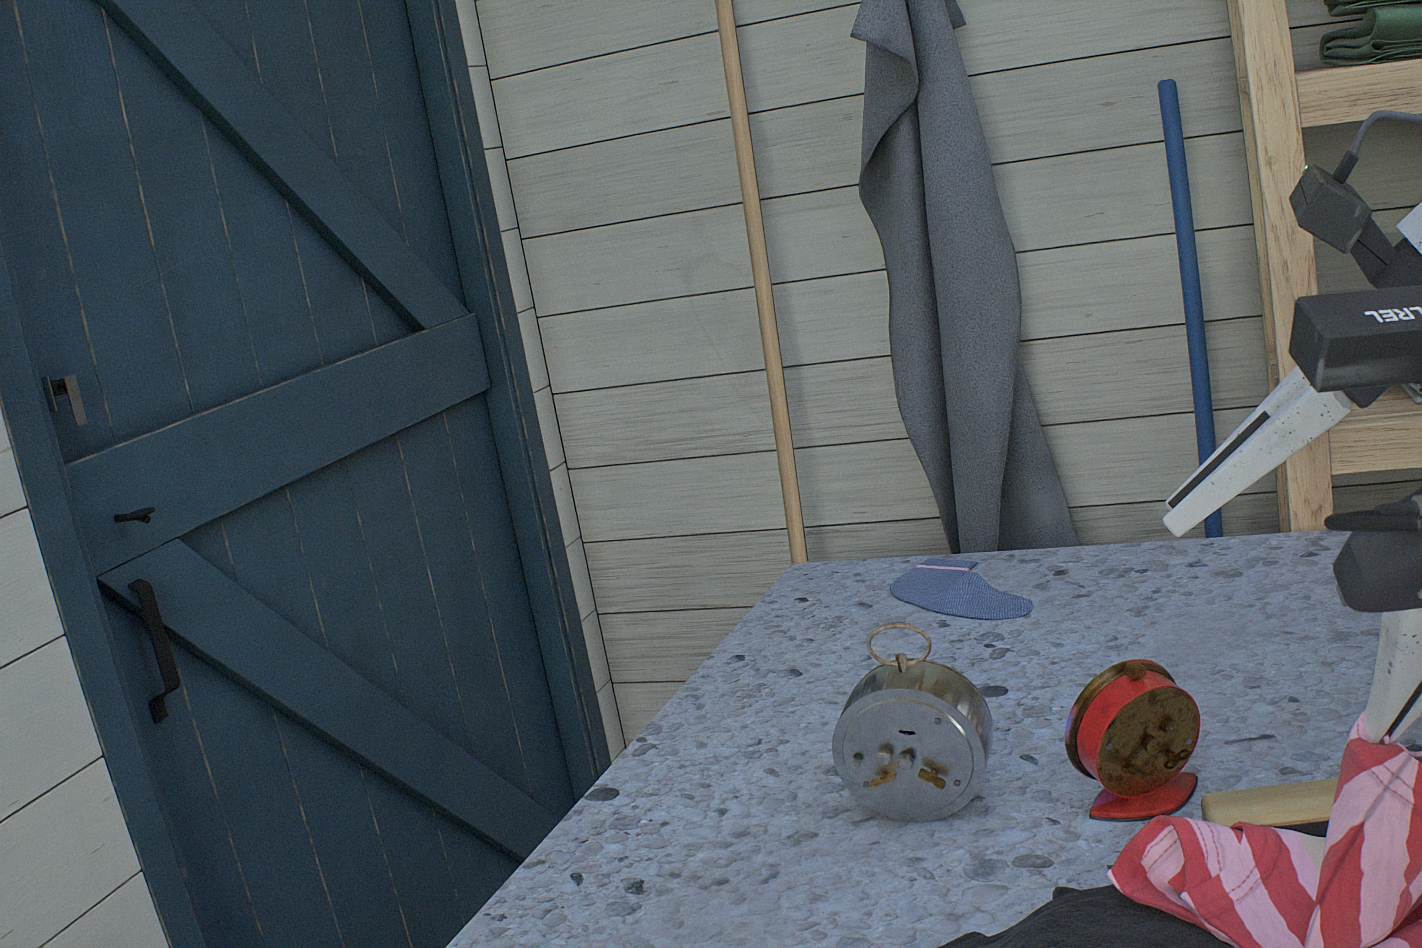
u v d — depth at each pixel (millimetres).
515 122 1967
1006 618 1201
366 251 1701
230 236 1492
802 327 1908
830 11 1772
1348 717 896
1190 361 1650
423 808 1751
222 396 1463
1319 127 1606
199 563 1381
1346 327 475
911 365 1755
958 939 737
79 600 1188
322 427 1591
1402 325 473
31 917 1094
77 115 1284
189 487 1375
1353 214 647
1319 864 657
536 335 2038
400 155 1822
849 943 761
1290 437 714
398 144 1819
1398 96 1186
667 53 1862
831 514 1971
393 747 1669
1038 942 671
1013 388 1698
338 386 1626
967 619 1217
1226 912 643
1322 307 488
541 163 1971
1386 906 572
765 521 2009
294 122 1579
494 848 1902
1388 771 558
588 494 2096
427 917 1733
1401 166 1584
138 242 1357
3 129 1195
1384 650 534
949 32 1611
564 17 1897
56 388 1215
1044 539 1800
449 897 1785
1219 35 1617
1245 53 1221
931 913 775
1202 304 1716
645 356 2001
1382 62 1244
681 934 802
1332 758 848
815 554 1997
